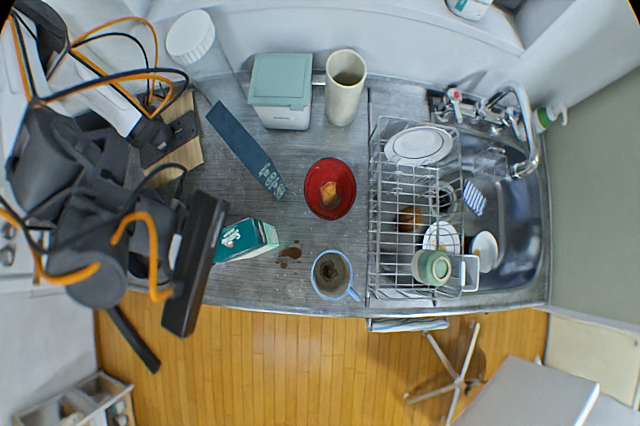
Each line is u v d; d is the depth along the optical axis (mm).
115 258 134
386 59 445
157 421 1257
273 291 494
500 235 680
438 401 1282
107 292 137
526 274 534
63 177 122
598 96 296
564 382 469
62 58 164
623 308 242
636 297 210
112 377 1271
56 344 878
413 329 525
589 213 362
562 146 443
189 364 1292
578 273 391
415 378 1294
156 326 1305
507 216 660
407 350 1306
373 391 1289
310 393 1288
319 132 516
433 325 525
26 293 690
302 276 496
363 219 504
